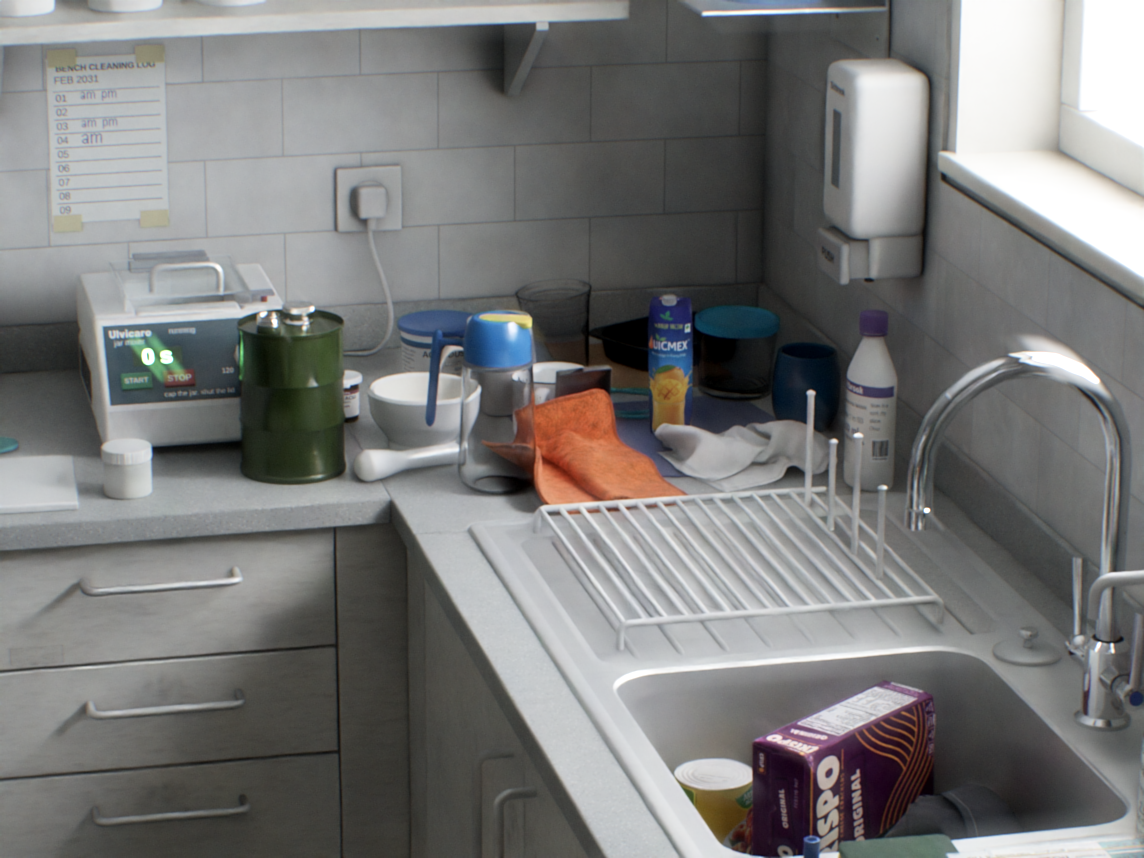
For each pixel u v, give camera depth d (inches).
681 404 149.07
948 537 135.83
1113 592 114.53
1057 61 137.96
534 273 164.11
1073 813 114.43
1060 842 106.42
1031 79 137.94
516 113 161.01
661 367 148.38
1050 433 129.44
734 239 166.16
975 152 138.45
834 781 117.11
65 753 141.63
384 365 160.47
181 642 141.24
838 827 117.98
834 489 132.65
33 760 141.37
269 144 158.41
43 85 154.59
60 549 138.41
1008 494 134.30
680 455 146.42
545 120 161.51
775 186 163.73
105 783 142.58
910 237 141.87
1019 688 119.70
